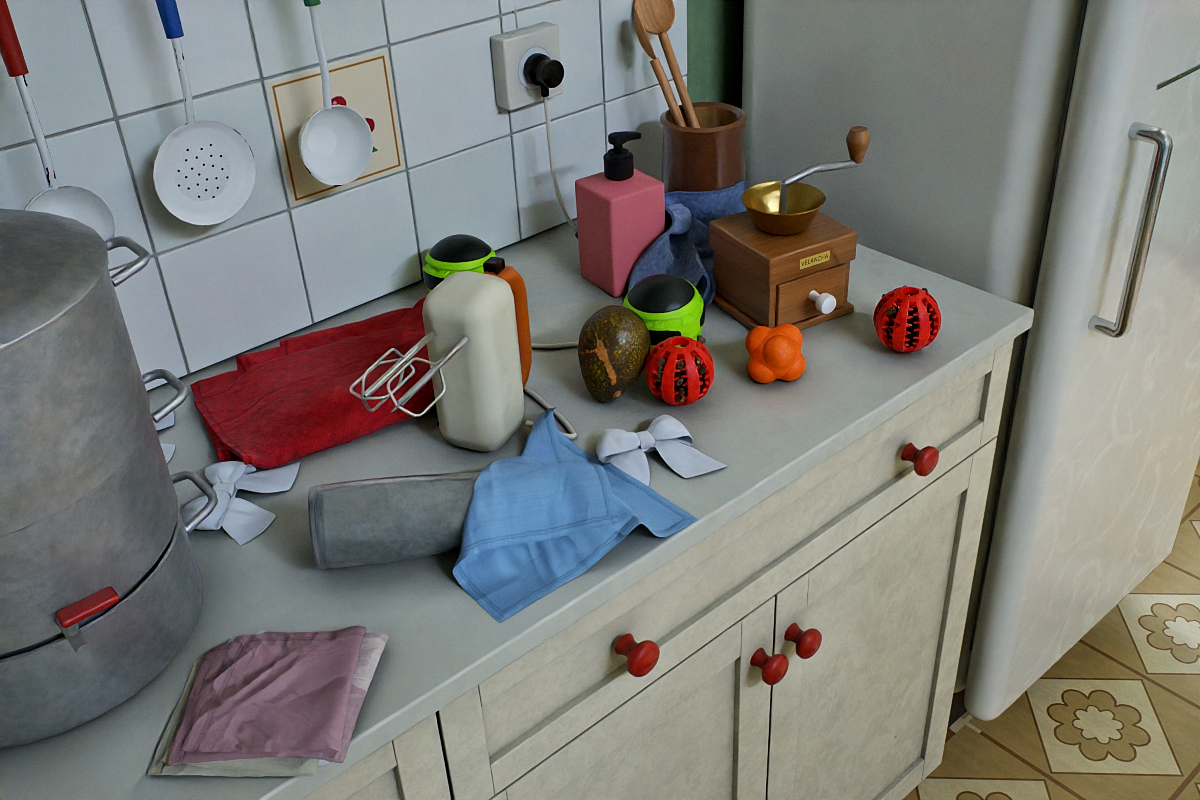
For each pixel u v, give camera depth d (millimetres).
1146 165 1319
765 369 1178
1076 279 1332
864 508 1241
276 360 1223
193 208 1140
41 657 805
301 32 1195
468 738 937
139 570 846
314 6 1122
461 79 1349
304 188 1268
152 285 1195
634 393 1196
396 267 1392
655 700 1108
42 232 799
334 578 977
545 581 960
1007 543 1558
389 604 947
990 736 1874
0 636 782
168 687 882
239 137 1141
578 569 968
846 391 1180
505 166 1443
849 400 1166
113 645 841
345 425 1135
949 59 1333
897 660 1482
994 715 1733
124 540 826
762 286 1253
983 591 1637
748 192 1287
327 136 1230
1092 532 1694
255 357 1250
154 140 1138
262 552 1010
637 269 1355
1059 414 1438
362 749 839
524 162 1461
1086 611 1823
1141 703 1916
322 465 1115
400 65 1288
